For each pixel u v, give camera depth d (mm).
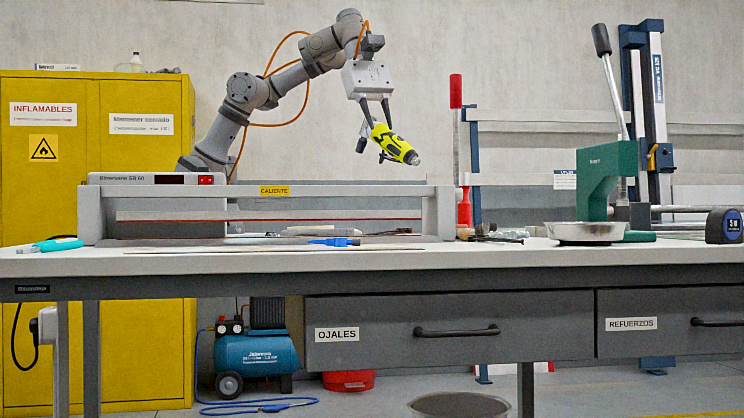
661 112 4334
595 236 1261
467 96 4356
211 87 4095
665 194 4284
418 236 1527
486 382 4058
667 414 3435
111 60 4001
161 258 1101
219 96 4103
